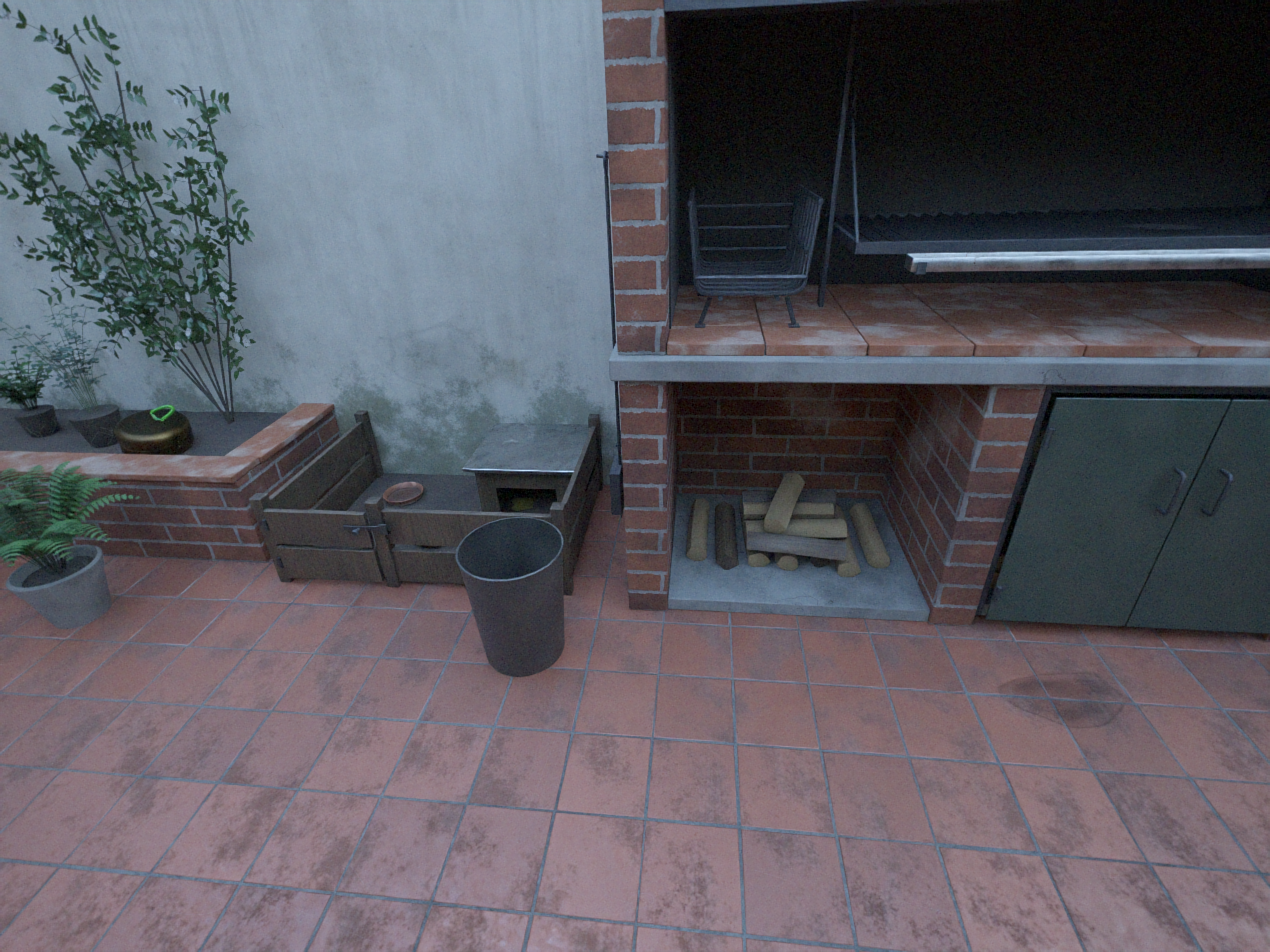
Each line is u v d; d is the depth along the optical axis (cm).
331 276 226.6
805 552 190.9
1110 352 138.4
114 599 201.9
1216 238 131.5
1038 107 169.2
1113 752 143.0
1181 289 178.0
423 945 113.1
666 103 129.2
